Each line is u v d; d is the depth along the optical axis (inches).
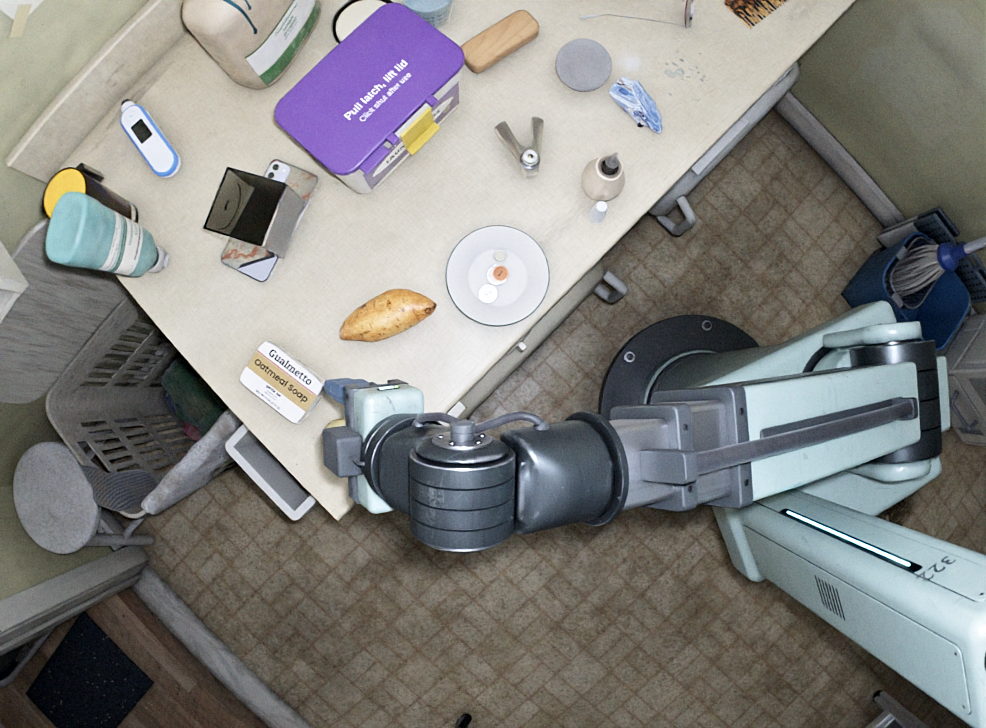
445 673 66.62
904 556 18.74
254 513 67.31
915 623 16.22
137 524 60.90
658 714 66.28
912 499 66.87
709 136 31.79
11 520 51.55
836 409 22.53
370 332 29.74
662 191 31.72
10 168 29.13
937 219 55.60
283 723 66.29
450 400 31.42
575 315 67.81
